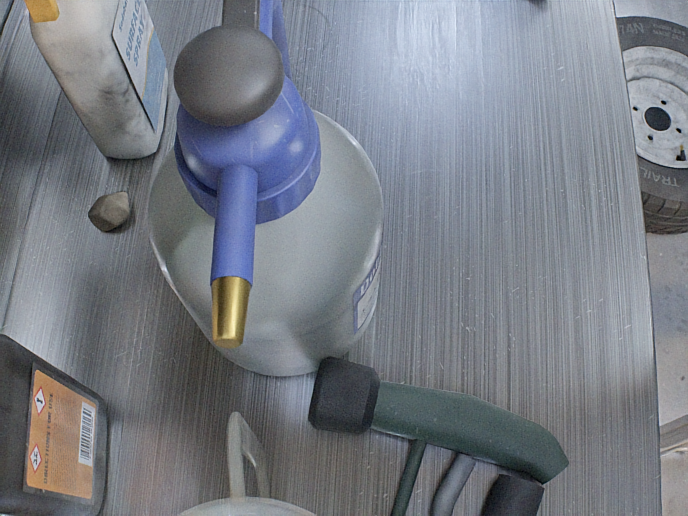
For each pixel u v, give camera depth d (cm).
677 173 129.2
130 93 45.6
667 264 137.1
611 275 49.1
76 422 39.6
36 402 34.3
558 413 45.8
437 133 53.3
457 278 49.2
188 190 32.1
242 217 27.0
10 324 48.3
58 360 47.4
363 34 56.7
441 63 55.6
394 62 55.7
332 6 57.8
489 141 53.0
